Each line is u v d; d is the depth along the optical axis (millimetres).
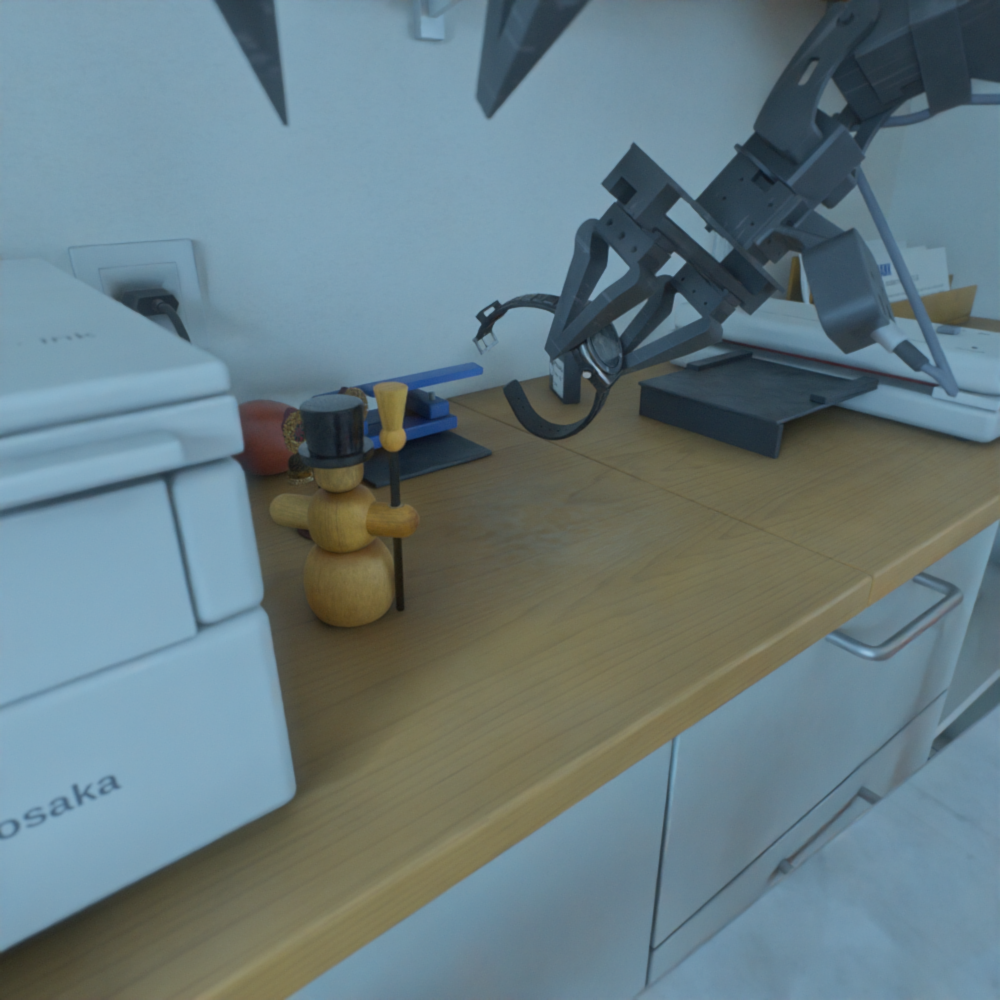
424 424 636
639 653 379
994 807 304
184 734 237
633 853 424
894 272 1005
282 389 669
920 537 489
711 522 511
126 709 222
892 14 343
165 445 191
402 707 343
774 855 572
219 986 230
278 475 592
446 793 297
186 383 202
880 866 279
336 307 675
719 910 538
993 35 333
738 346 826
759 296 461
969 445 639
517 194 756
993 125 1071
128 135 535
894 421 697
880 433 668
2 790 207
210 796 251
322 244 648
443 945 338
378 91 635
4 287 325
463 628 400
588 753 317
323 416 357
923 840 290
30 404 181
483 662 373
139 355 213
